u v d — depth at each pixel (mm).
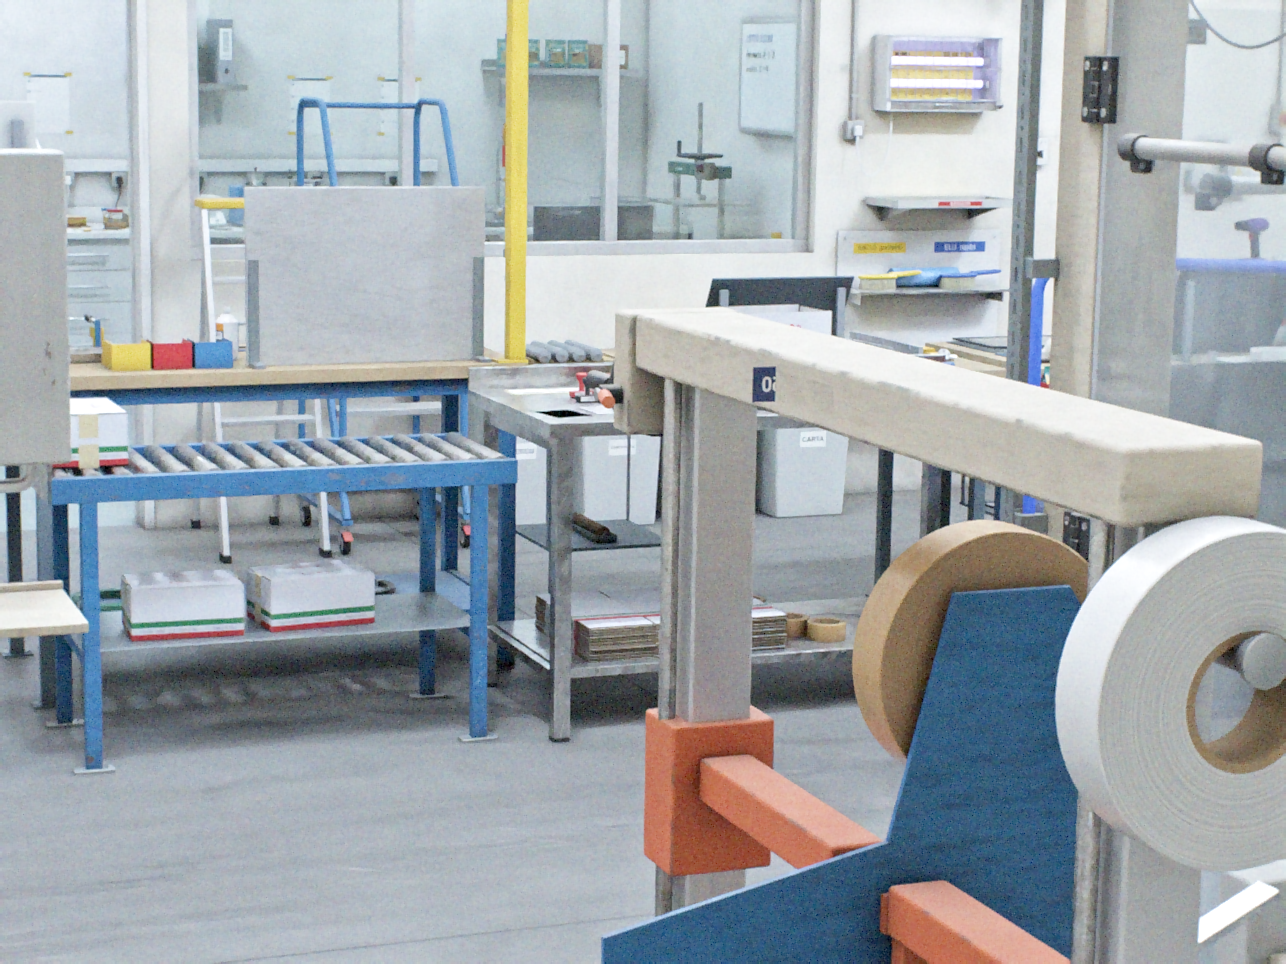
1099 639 1501
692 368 2164
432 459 6631
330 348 7278
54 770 6372
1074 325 3913
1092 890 1626
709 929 1903
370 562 9037
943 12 10450
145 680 7295
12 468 7468
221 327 7296
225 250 9607
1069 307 3924
